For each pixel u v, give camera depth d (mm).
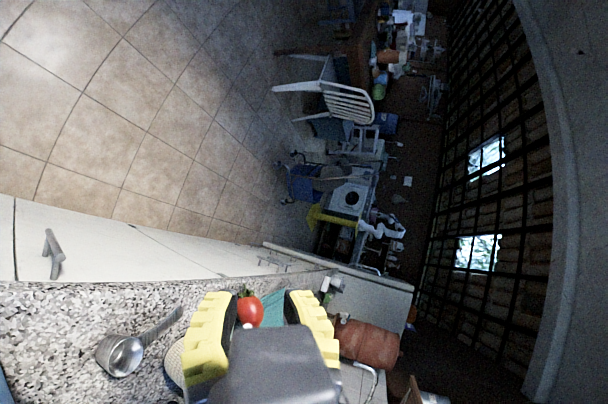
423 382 1062
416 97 4171
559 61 1182
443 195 3623
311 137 2356
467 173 3049
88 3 317
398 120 3637
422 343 1799
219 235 1340
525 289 1540
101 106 514
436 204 3821
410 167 3850
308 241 3172
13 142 285
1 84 204
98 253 285
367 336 1029
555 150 1229
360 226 2798
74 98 418
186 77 801
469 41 3519
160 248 510
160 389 215
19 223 203
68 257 214
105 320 147
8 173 290
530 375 974
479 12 3036
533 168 1733
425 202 3630
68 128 432
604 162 817
